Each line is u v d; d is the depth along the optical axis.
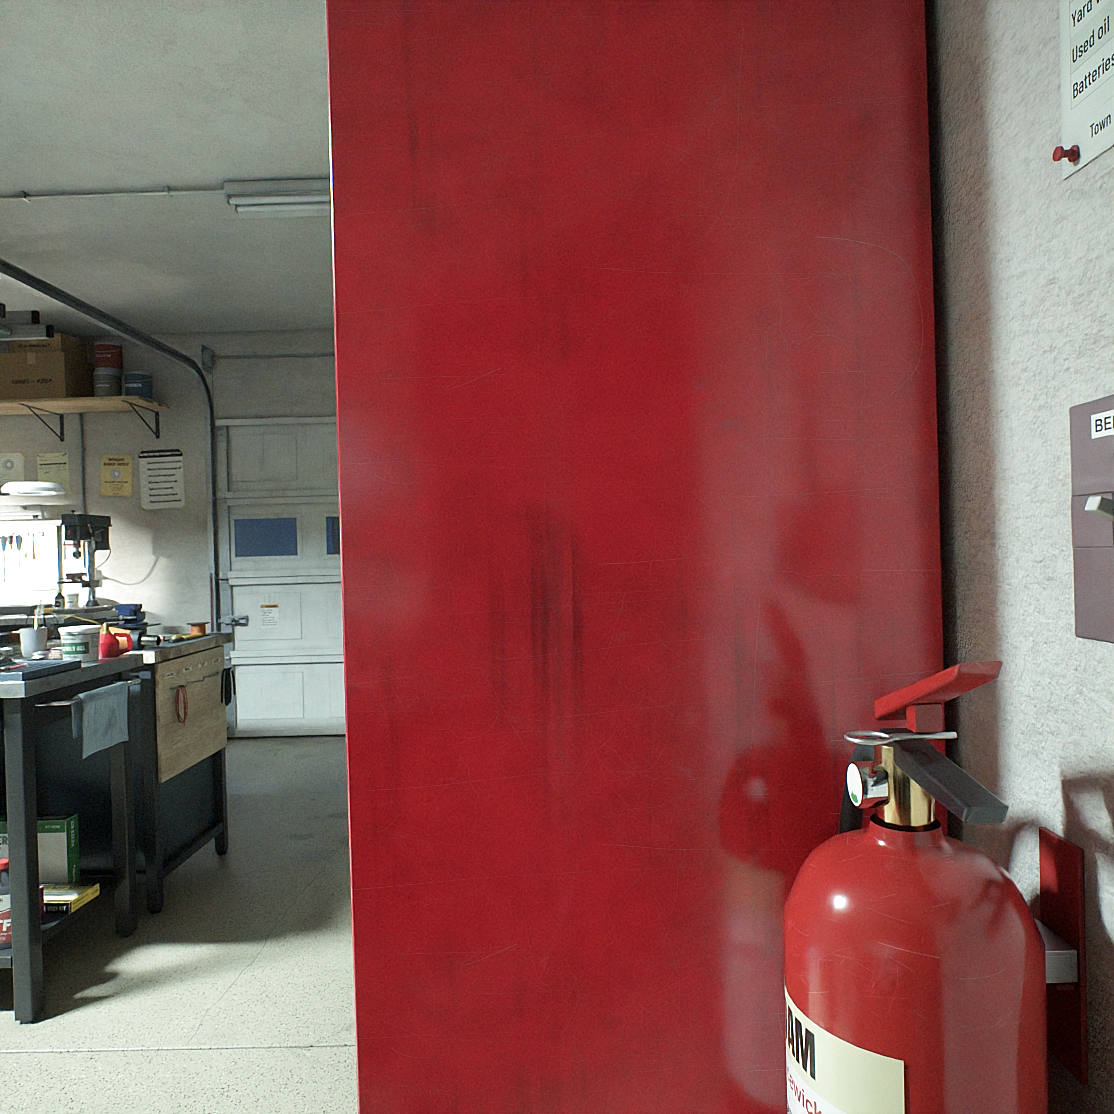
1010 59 0.523
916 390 0.615
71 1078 1.867
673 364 0.615
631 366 0.615
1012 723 0.545
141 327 5.308
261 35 2.386
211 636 3.178
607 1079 0.617
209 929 2.617
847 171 0.614
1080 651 0.470
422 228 0.614
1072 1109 0.487
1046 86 0.486
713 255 0.614
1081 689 0.470
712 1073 0.617
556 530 0.615
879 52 0.614
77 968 2.381
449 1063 0.617
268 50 2.458
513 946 0.616
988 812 0.392
